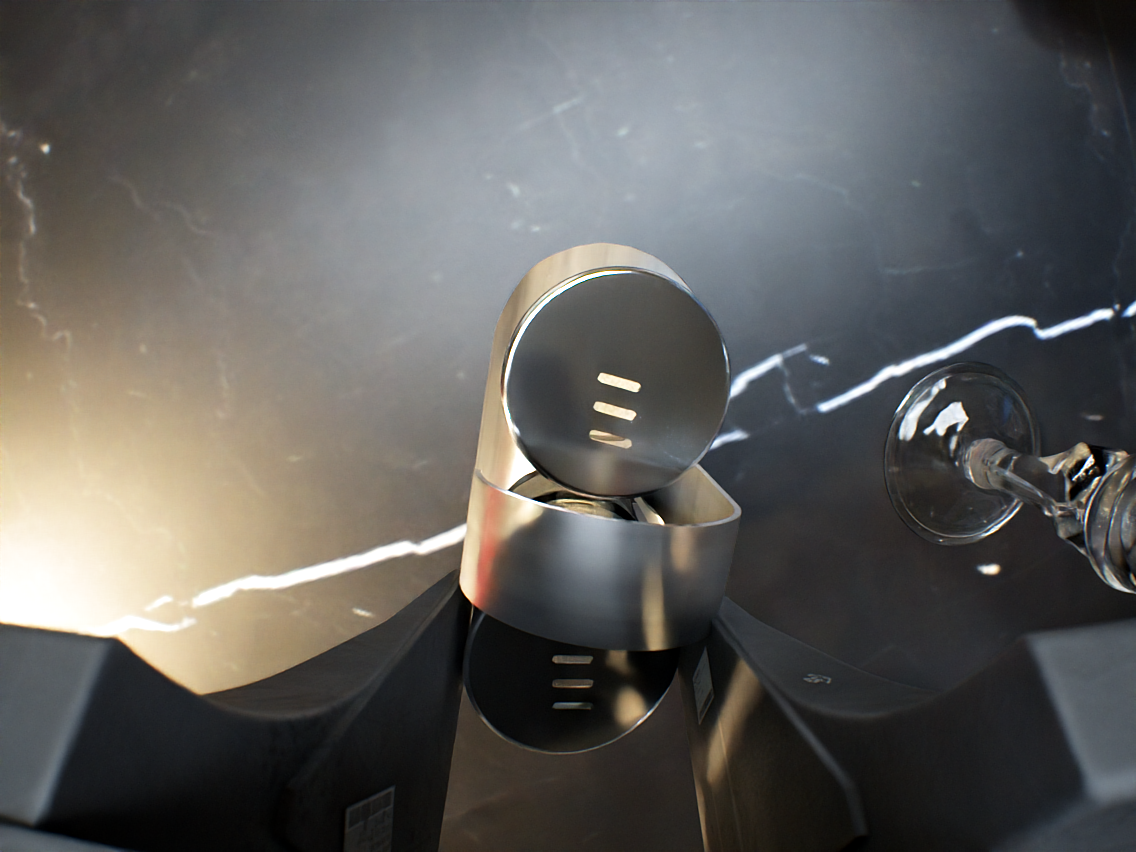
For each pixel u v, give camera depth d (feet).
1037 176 0.753
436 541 0.801
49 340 0.763
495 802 0.847
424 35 0.727
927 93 0.740
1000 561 0.816
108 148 0.735
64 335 0.763
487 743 0.836
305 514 0.795
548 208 0.755
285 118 0.736
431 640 0.367
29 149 0.731
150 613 0.810
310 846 0.200
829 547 0.808
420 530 0.799
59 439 0.780
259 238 0.754
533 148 0.746
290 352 0.771
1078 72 0.734
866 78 0.738
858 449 0.794
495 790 0.845
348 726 0.239
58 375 0.769
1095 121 0.743
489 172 0.749
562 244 0.760
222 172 0.743
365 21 0.723
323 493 0.792
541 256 0.761
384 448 0.786
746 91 0.739
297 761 0.202
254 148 0.740
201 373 0.772
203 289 0.760
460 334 0.771
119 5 0.711
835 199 0.756
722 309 0.771
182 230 0.750
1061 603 0.826
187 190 0.744
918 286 0.770
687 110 0.742
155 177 0.741
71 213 0.744
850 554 0.810
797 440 0.791
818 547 0.808
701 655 0.391
